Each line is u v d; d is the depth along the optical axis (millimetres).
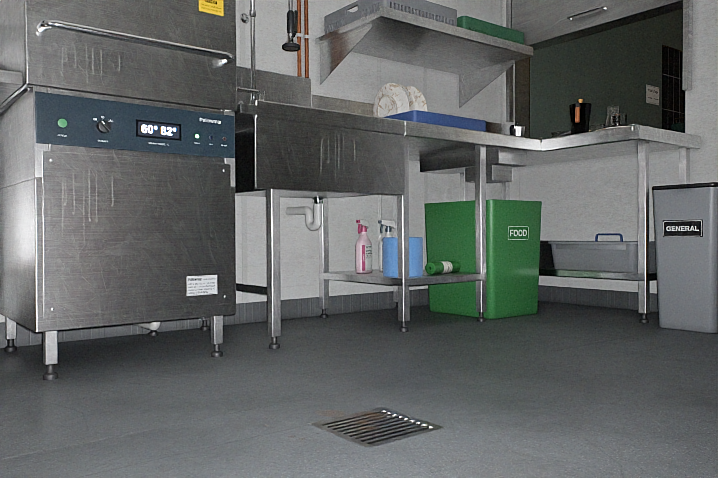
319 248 3337
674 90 5734
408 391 1758
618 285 3675
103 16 2009
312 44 3379
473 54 3600
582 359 2195
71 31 1894
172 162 2130
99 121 1974
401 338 2649
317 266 3401
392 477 1140
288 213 3255
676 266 2846
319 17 3406
